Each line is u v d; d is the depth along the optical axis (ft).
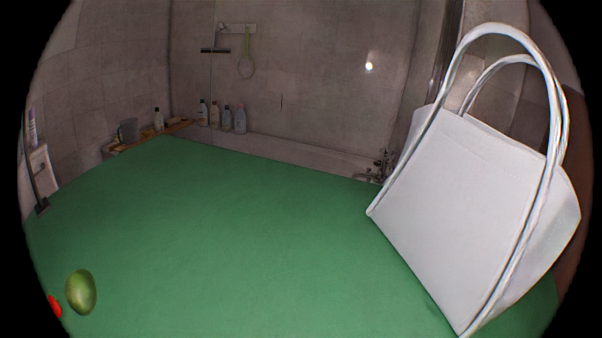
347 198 1.718
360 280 1.054
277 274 1.036
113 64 3.194
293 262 1.117
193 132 5.059
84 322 0.493
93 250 0.862
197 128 5.006
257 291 0.933
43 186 1.831
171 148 2.083
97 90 3.028
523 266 0.545
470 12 1.268
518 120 3.025
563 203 0.428
